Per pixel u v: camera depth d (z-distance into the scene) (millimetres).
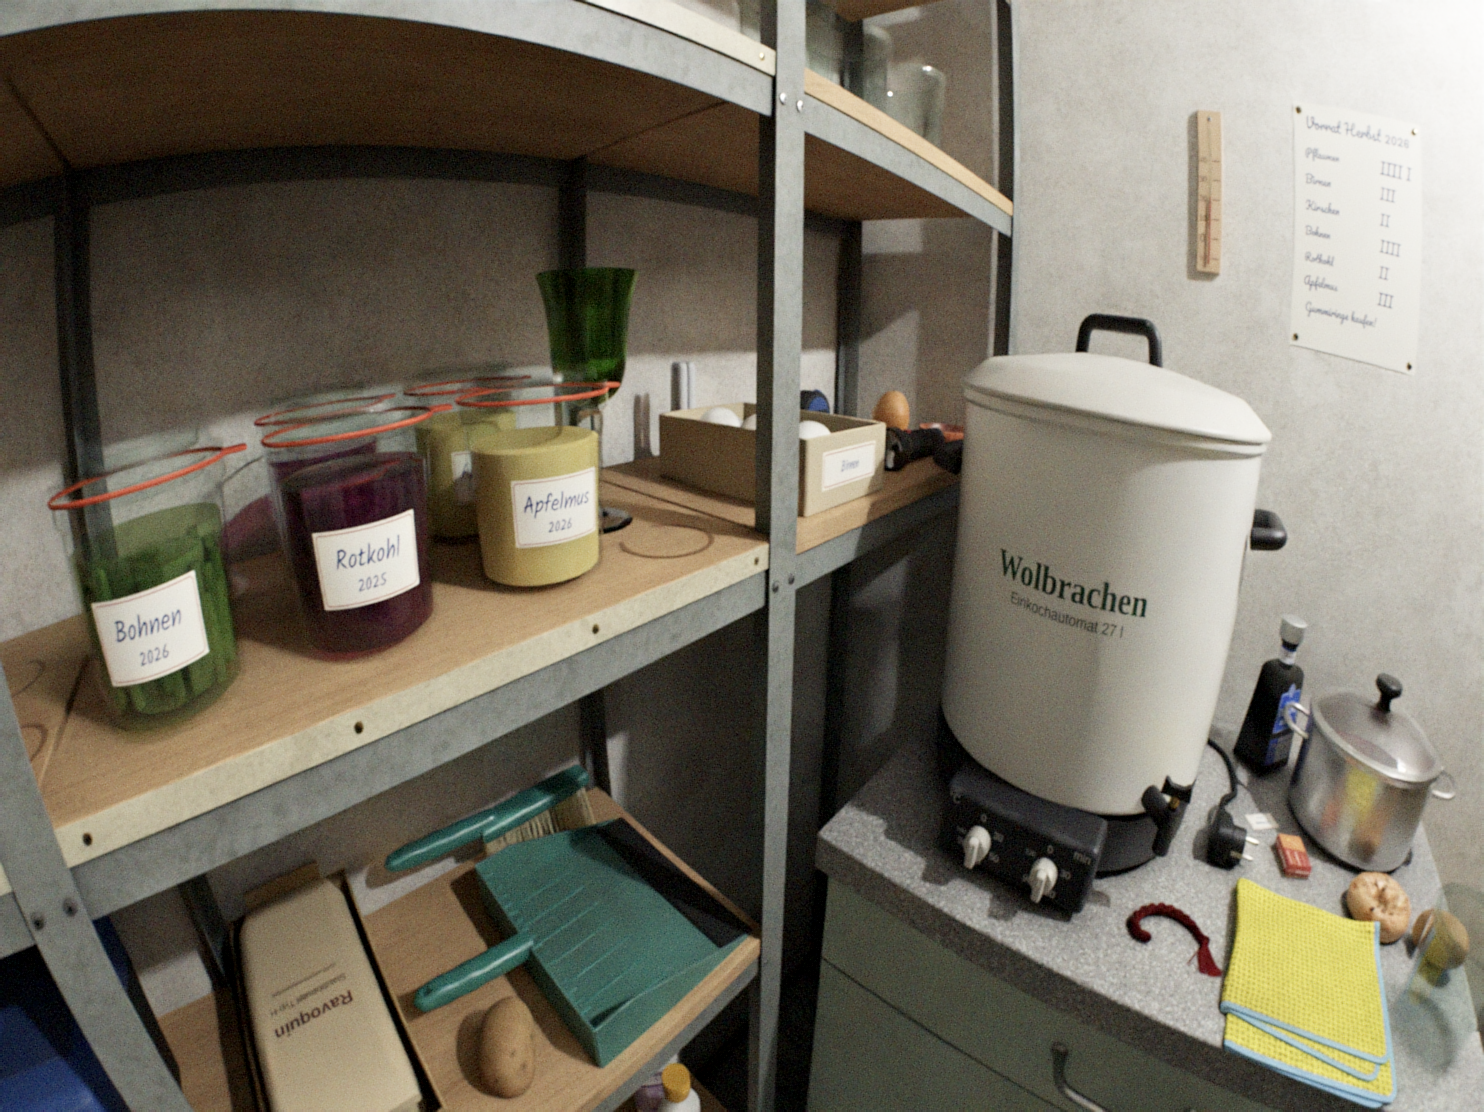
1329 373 595
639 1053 486
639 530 529
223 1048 374
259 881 479
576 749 810
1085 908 515
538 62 365
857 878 607
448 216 556
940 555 1102
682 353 843
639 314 774
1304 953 388
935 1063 609
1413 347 492
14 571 263
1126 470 455
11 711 123
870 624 1237
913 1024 624
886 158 555
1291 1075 300
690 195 778
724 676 1032
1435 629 510
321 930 432
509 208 607
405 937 558
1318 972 364
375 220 497
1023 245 892
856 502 622
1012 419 532
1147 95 698
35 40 112
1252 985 381
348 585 288
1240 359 688
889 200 850
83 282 280
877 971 650
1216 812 559
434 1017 482
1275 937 415
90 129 214
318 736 251
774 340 465
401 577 311
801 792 1300
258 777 226
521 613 374
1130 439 447
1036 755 548
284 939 411
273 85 287
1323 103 515
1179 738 497
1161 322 763
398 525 305
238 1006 422
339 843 555
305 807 249
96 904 156
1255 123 596
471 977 474
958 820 576
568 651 368
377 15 211
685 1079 659
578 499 396
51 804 149
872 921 642
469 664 316
